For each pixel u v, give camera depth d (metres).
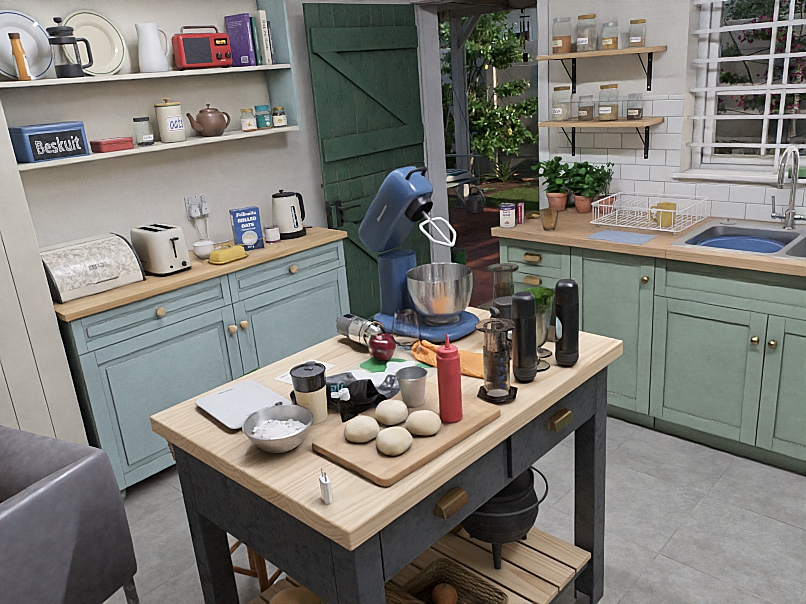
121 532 2.019
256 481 1.443
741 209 3.161
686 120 3.257
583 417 1.937
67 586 1.864
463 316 2.151
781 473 2.819
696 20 3.149
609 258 3.043
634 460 2.983
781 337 2.641
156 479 3.130
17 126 2.790
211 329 3.101
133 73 3.092
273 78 3.559
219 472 1.627
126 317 2.794
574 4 3.429
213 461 1.561
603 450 2.071
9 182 2.429
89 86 2.965
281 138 3.740
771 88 2.985
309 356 2.035
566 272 3.215
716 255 2.680
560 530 2.584
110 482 1.974
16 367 2.548
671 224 3.038
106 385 2.787
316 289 3.514
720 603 2.197
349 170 3.905
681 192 3.326
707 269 2.760
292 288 3.390
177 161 3.324
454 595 1.941
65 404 2.702
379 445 1.449
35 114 2.831
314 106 3.659
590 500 2.095
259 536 1.577
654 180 3.400
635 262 2.963
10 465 2.011
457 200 8.747
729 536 2.487
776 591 2.228
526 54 7.238
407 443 1.448
